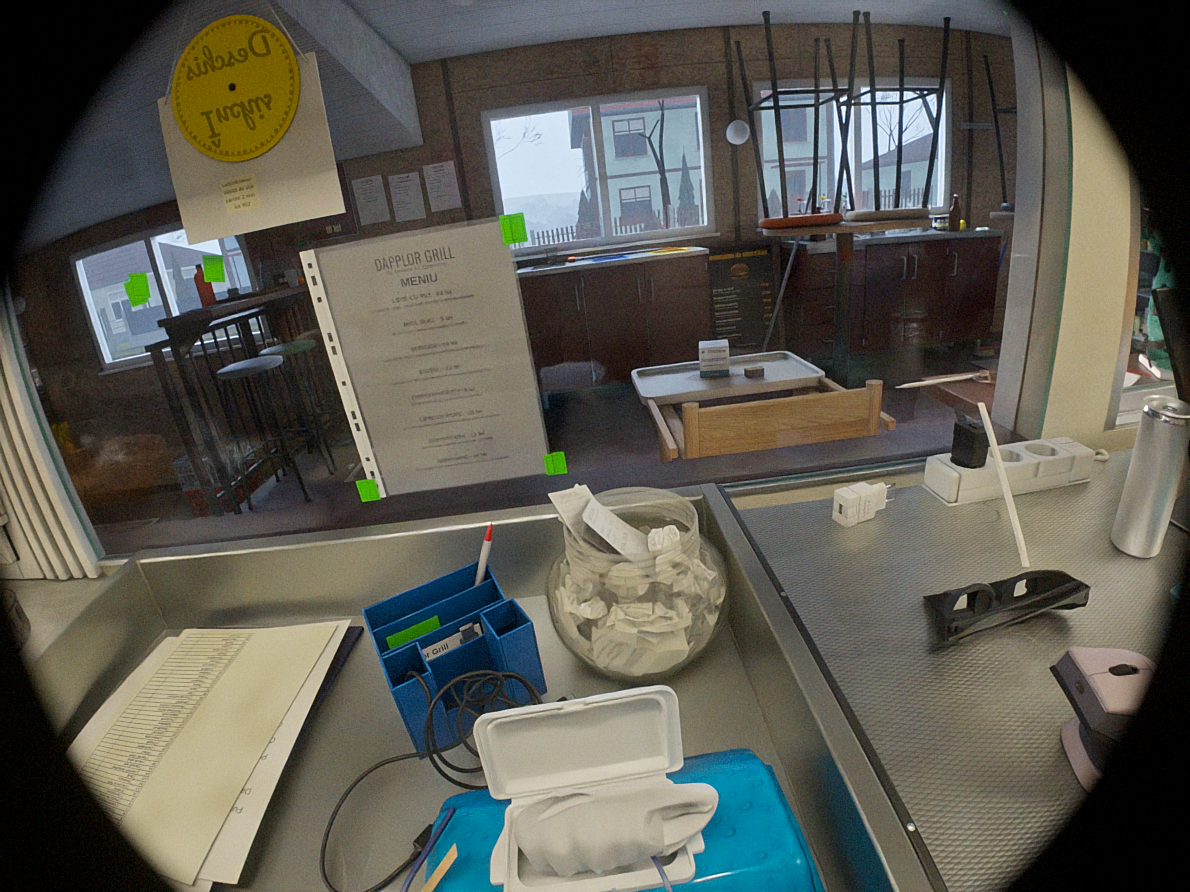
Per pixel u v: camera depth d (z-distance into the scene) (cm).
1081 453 57.7
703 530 59.3
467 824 29.2
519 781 30.5
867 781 26.6
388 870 33.8
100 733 43.3
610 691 47.3
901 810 25.0
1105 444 68.7
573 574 47.6
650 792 24.6
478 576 52.2
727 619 53.7
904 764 32.2
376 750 43.6
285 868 33.8
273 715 45.8
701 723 42.9
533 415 63.6
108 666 51.3
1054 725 31.9
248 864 33.9
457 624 48.5
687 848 26.3
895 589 48.0
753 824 27.4
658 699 29.1
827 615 46.4
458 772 41.1
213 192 51.0
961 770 30.9
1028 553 49.3
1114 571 44.1
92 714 47.2
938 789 30.1
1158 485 41.4
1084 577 44.5
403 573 59.8
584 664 50.7
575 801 24.5
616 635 42.8
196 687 49.6
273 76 47.3
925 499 61.4
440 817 30.0
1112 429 68.1
